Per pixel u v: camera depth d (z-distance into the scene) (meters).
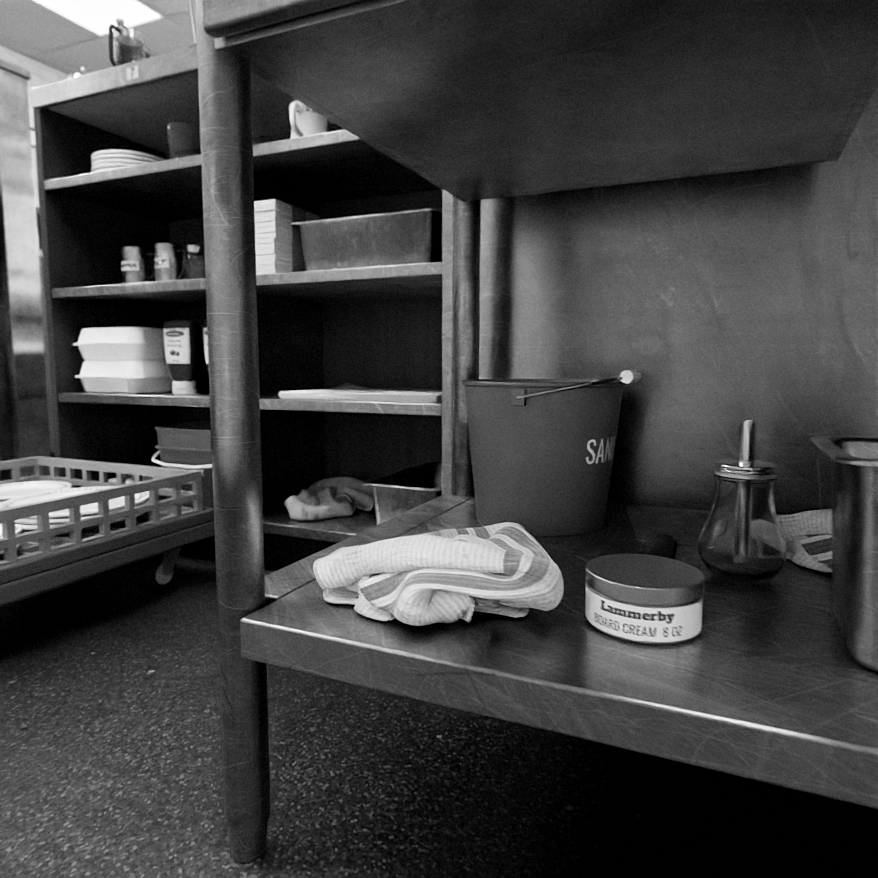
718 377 0.967
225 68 0.508
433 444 1.586
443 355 1.147
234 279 0.526
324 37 0.485
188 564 1.459
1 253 2.411
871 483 0.425
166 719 0.823
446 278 1.131
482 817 0.646
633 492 1.034
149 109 1.529
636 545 0.757
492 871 0.577
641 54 0.511
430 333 1.561
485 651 0.477
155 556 1.272
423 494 1.221
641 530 0.800
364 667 0.490
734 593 0.599
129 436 1.776
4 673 0.944
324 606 0.565
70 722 0.816
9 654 1.006
